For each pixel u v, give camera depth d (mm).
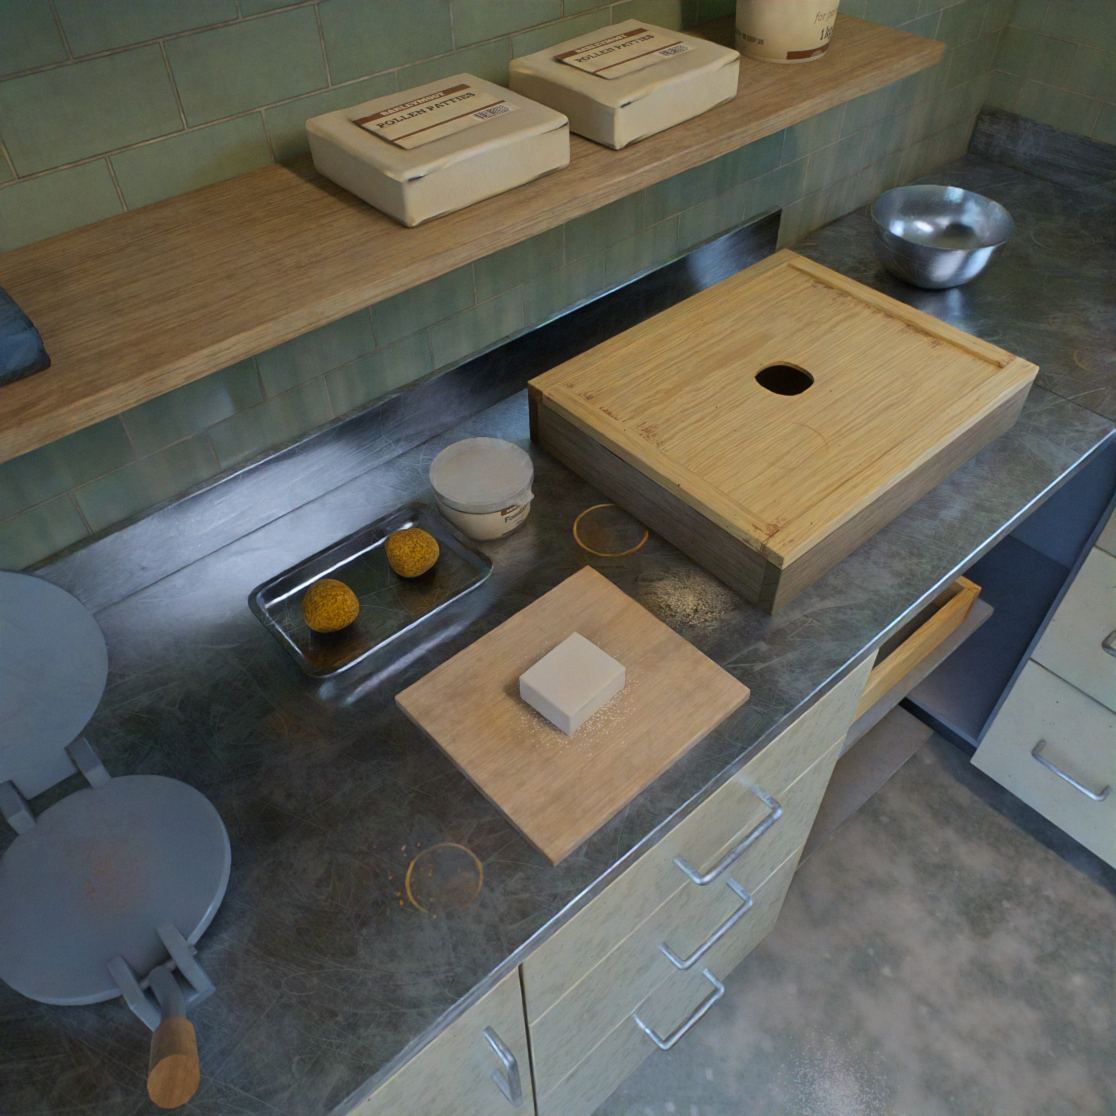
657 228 1353
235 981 768
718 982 1368
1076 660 1507
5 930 768
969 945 1675
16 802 820
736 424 1127
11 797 823
